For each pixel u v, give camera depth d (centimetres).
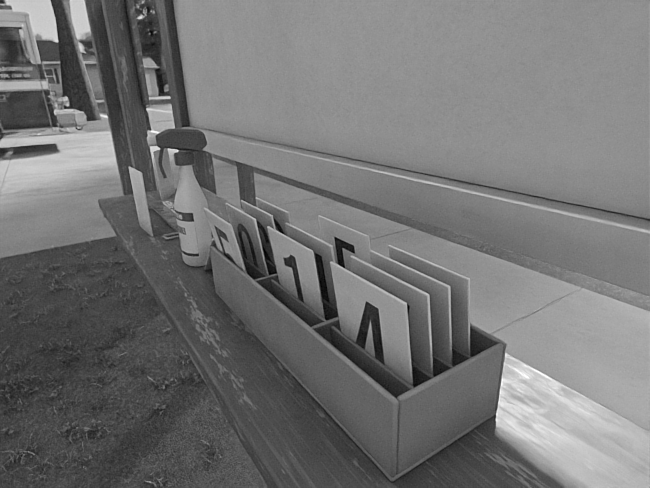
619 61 38.2
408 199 60.8
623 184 40.1
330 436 43.2
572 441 41.7
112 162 740.3
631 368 179.2
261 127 102.9
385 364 41.7
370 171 66.6
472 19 49.5
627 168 39.5
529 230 45.9
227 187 527.5
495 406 44.8
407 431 36.9
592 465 39.0
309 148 86.3
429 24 54.8
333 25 71.3
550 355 189.3
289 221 62.5
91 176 623.5
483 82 50.1
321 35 74.7
